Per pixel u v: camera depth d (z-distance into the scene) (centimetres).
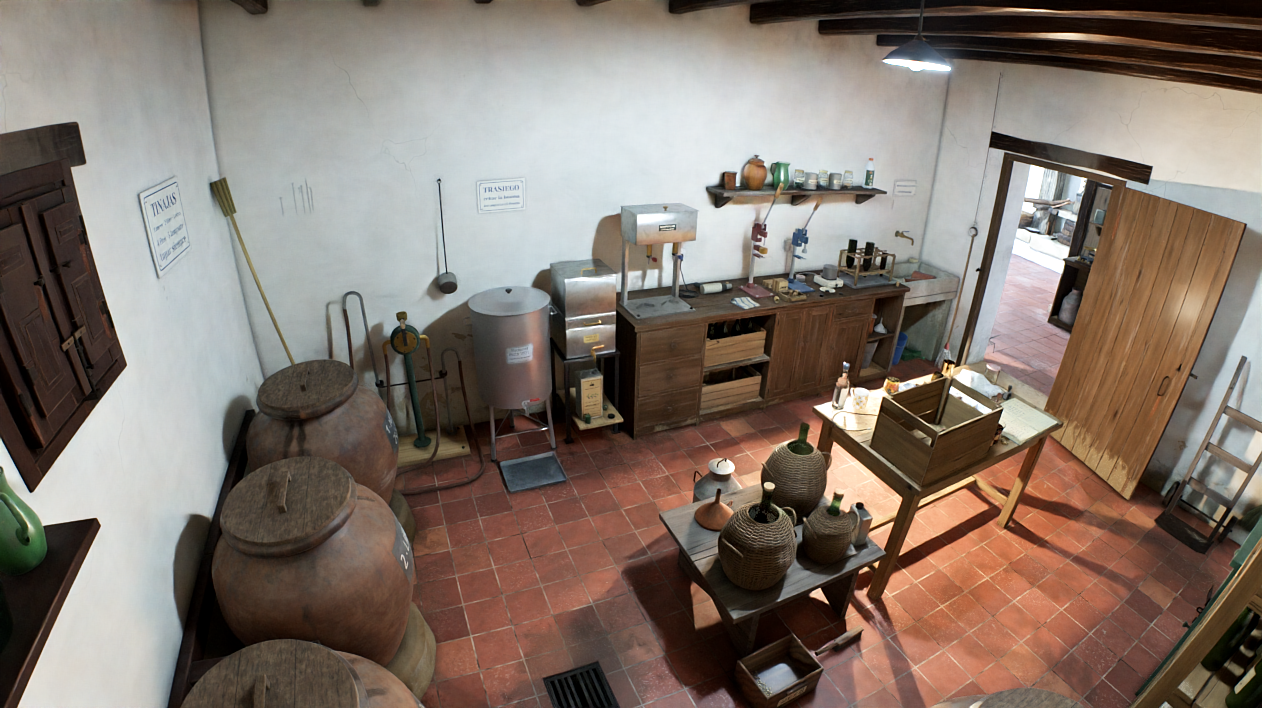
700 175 393.7
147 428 159.5
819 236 460.1
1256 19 115.0
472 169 329.8
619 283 403.3
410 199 321.8
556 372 412.5
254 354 310.6
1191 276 272.9
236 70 251.0
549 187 354.3
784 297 401.8
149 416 162.5
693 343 378.2
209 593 171.4
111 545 123.3
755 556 212.7
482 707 208.7
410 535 291.3
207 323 235.0
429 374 372.7
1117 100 318.1
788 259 456.6
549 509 324.8
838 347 439.9
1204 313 265.4
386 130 299.5
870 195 443.0
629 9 324.7
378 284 334.4
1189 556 270.2
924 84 440.4
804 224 448.6
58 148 115.9
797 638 228.6
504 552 291.7
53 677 85.5
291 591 158.6
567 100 335.2
